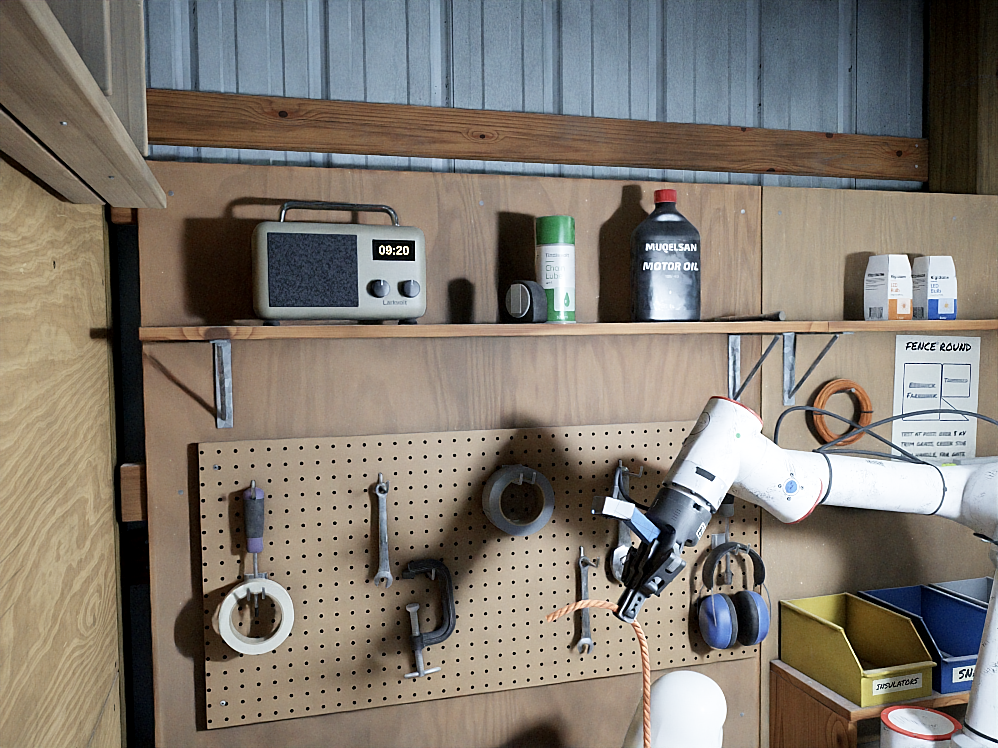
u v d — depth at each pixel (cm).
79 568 109.0
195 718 139.5
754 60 185.9
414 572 144.0
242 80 155.4
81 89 56.9
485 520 149.3
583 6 173.2
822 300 168.9
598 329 134.3
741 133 179.4
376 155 162.5
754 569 160.3
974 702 122.2
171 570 137.4
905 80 195.4
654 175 180.8
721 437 112.6
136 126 85.7
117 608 136.9
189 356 136.7
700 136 176.8
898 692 149.6
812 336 168.7
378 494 141.9
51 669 93.2
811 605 169.8
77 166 82.2
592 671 156.3
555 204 152.6
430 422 148.1
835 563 172.6
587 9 173.5
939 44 188.5
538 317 133.6
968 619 165.1
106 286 134.5
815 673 158.7
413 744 149.9
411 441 145.0
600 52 174.3
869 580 175.1
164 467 136.4
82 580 110.7
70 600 103.4
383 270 131.8
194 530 138.1
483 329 129.1
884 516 175.4
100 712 120.4
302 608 141.2
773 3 184.6
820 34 188.6
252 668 139.4
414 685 147.1
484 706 153.2
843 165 186.7
